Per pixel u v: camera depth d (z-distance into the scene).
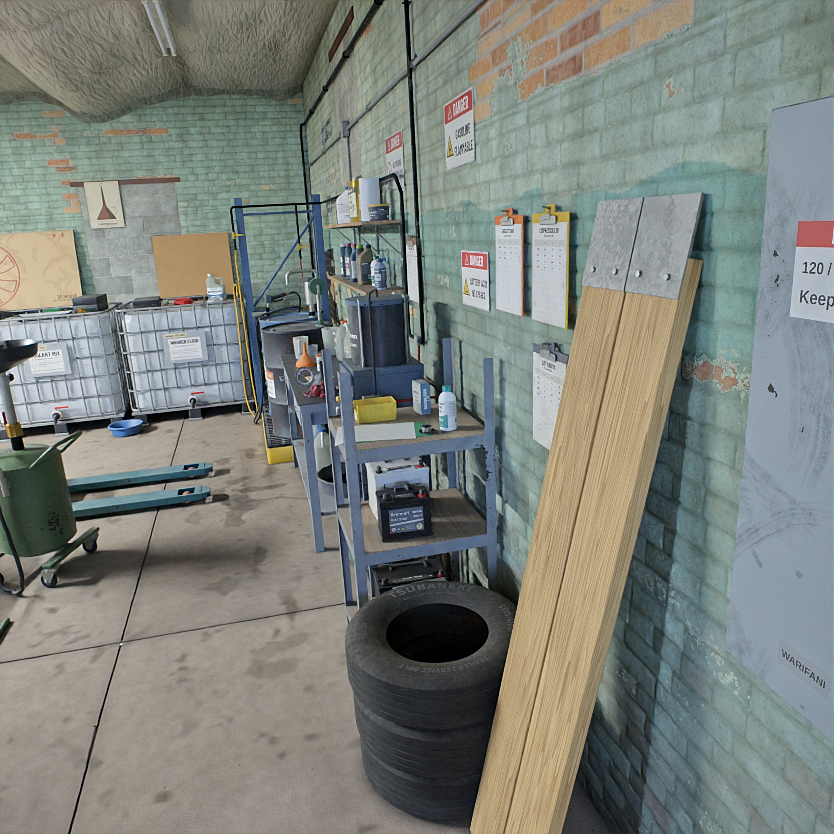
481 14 2.167
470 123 2.372
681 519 1.437
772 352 0.972
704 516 1.357
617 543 1.394
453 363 2.827
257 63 5.907
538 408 2.049
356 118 4.301
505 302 2.205
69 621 3.224
